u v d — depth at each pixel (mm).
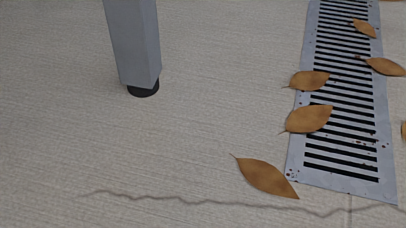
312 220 388
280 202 402
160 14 650
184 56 571
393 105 507
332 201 404
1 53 568
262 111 494
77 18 637
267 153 447
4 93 508
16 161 432
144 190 409
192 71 547
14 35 600
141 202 399
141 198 402
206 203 399
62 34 604
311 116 487
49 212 389
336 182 419
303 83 531
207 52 579
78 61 558
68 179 417
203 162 436
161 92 516
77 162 433
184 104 501
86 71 543
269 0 689
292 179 420
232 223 384
